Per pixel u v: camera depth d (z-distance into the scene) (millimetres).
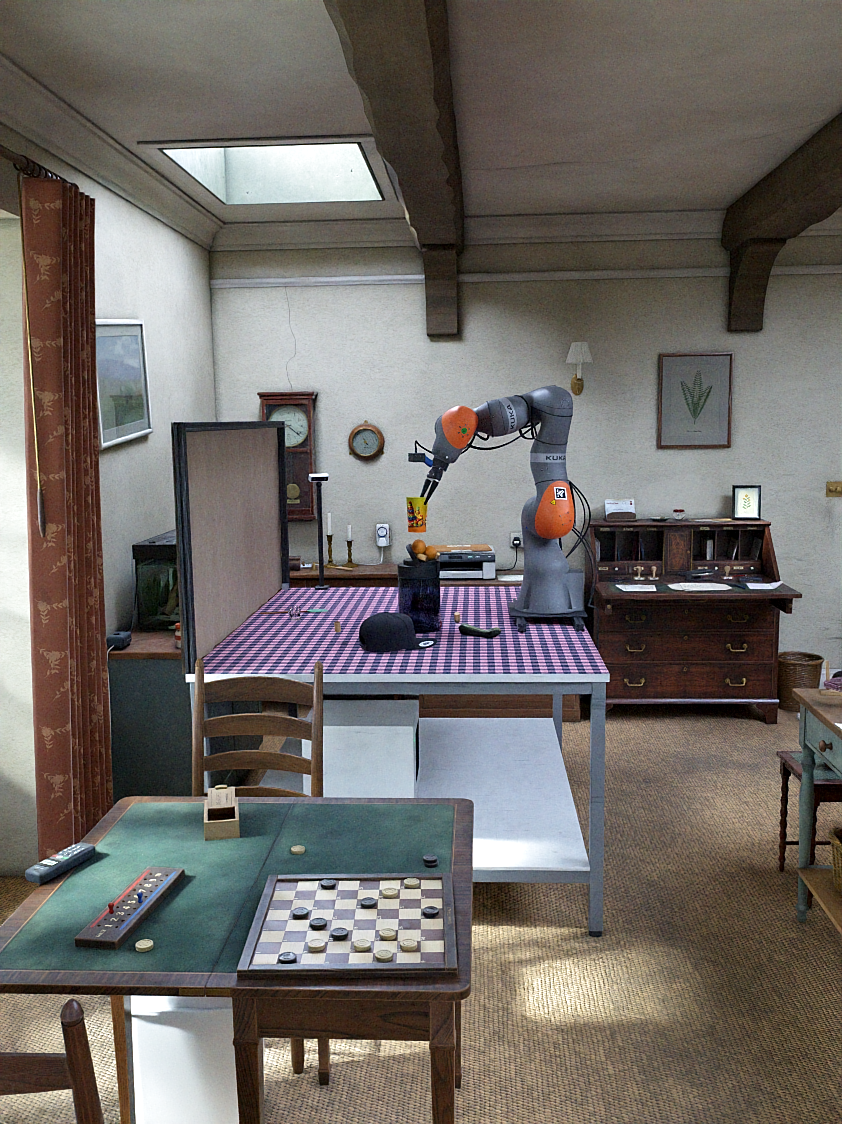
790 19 2887
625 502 5792
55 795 3495
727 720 5604
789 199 4423
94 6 2722
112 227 4306
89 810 3695
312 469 5868
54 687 3451
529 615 3908
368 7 2150
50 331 3300
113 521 4297
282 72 3261
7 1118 2478
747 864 3811
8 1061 1235
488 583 5522
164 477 4995
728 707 5852
